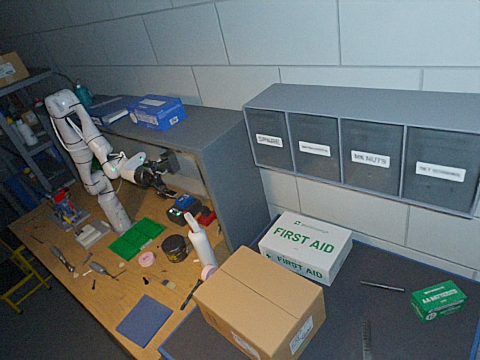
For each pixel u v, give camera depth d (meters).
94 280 1.423
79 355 2.177
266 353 0.779
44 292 2.740
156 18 1.210
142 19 1.264
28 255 3.035
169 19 1.171
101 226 1.732
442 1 0.652
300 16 0.857
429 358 0.816
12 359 2.269
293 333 0.823
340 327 0.933
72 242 1.695
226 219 1.199
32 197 2.907
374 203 1.062
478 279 0.975
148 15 1.229
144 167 1.136
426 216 0.965
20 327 2.488
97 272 1.446
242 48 1.039
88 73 1.819
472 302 0.904
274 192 1.366
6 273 2.663
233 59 1.090
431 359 0.814
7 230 2.729
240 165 1.191
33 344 2.332
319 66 0.906
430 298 0.880
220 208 1.159
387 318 0.923
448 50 0.693
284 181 1.285
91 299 1.346
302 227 1.180
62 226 1.816
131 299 1.300
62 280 1.478
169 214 1.608
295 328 0.824
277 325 0.821
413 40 0.724
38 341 2.344
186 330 1.037
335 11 0.794
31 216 2.007
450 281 0.906
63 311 2.523
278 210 1.422
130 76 1.557
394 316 0.923
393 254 1.093
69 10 1.566
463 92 0.720
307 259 1.059
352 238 1.225
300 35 0.889
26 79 1.919
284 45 0.938
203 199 1.743
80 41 1.670
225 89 1.197
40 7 1.735
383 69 0.801
